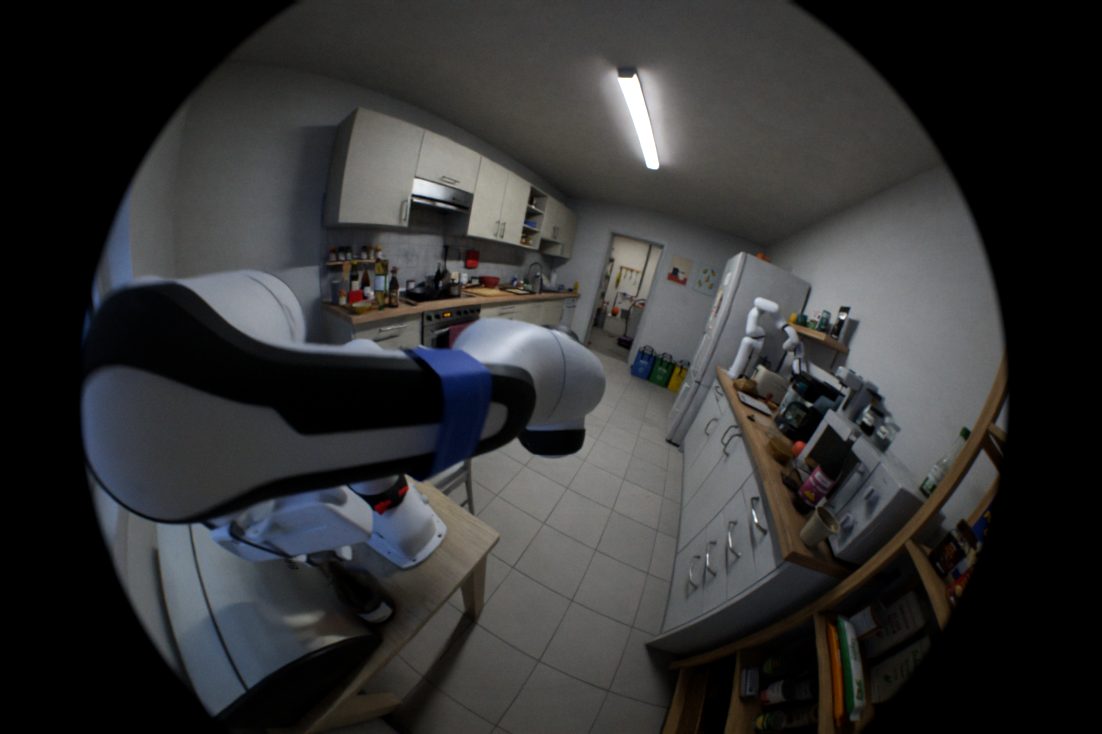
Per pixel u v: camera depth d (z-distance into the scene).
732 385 1.408
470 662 0.642
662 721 0.435
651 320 3.583
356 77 0.540
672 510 1.563
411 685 0.491
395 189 1.140
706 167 1.309
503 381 0.141
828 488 0.409
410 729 0.330
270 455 0.057
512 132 1.523
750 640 0.418
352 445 0.084
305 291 1.163
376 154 0.899
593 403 0.291
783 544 0.409
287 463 0.063
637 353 3.600
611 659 0.718
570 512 1.450
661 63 0.484
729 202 1.717
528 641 0.769
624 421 2.512
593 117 1.132
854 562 0.276
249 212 0.606
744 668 0.357
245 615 0.106
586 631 0.836
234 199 0.485
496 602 0.905
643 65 0.534
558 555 1.182
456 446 0.123
